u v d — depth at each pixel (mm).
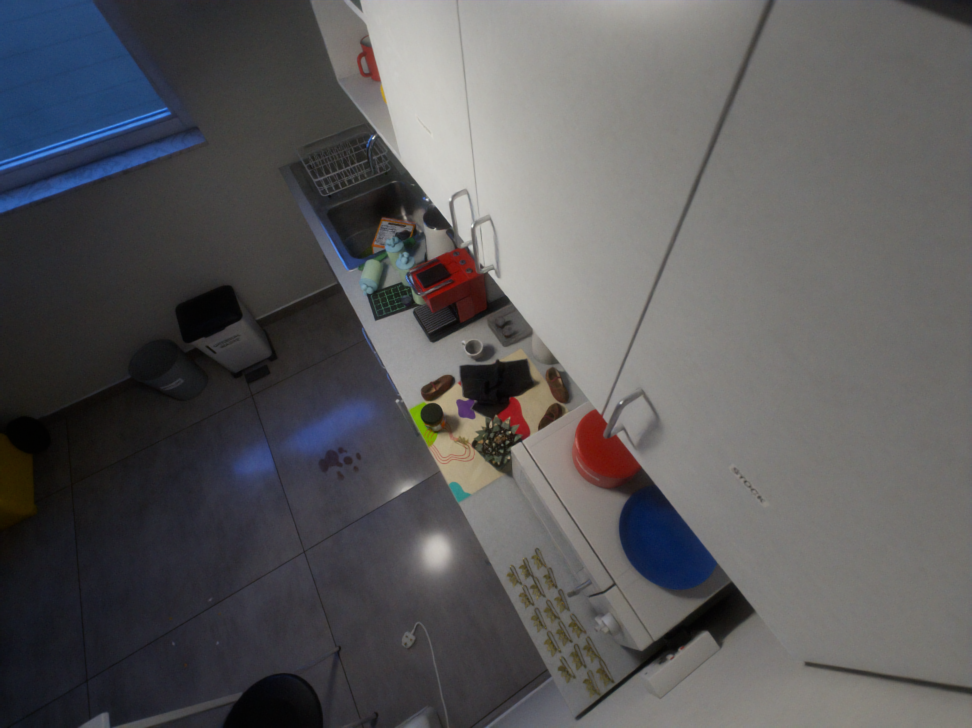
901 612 372
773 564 508
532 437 1035
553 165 516
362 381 2466
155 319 2289
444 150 814
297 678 1411
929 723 360
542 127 499
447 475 1268
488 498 1230
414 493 2134
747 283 351
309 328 2672
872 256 261
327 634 1850
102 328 2176
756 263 334
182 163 1837
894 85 216
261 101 1822
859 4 213
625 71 357
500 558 1150
